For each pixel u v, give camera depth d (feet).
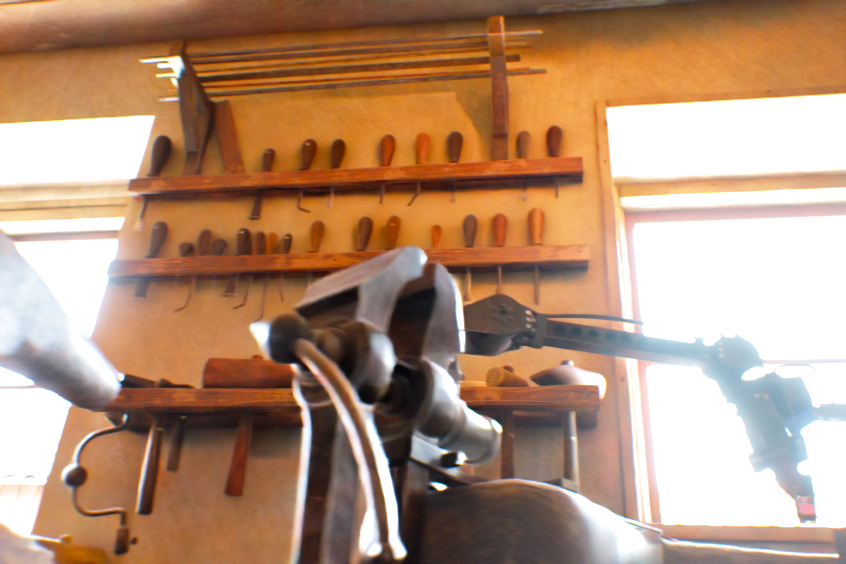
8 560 1.787
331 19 7.784
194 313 6.406
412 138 7.030
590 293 5.998
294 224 6.725
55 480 5.828
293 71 7.039
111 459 5.851
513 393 5.160
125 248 6.848
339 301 2.300
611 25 7.396
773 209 7.597
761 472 4.147
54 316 2.745
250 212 6.859
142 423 5.870
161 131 7.511
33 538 5.088
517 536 2.225
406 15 7.693
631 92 6.949
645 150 7.283
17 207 8.626
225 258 6.421
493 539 2.238
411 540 2.231
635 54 7.170
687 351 4.352
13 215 8.610
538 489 2.315
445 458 2.377
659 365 6.970
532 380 5.263
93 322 6.499
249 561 5.327
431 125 7.077
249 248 6.662
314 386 2.200
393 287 2.355
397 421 2.390
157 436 5.512
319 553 1.976
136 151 8.105
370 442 1.774
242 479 5.287
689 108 6.803
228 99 7.604
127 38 8.134
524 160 6.505
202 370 6.127
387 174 6.631
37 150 8.178
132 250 6.826
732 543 4.965
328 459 2.095
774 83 6.778
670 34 7.235
